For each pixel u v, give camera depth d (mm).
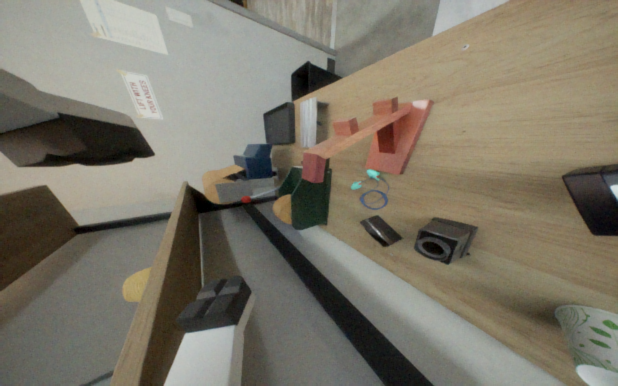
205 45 1009
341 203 617
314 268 488
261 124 1373
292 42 1261
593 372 181
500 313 313
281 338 335
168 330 191
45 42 731
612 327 202
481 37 248
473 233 301
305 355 308
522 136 240
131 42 855
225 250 619
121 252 599
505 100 245
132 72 896
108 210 988
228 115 1219
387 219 467
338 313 355
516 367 295
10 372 279
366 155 471
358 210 553
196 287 378
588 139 201
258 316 378
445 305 394
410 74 334
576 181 140
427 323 368
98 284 459
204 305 55
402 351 316
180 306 249
